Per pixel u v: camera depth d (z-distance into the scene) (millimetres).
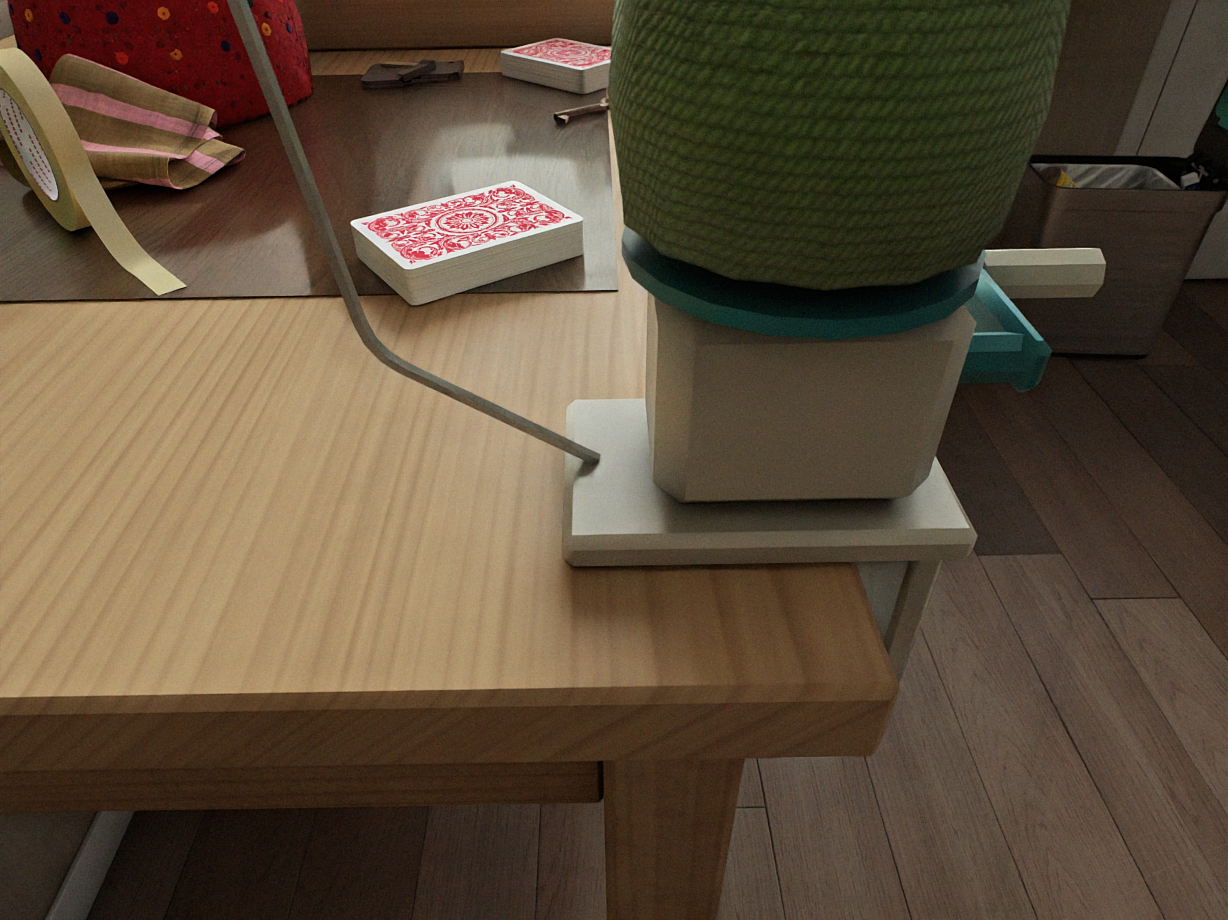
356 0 682
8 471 262
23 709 195
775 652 202
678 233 168
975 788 963
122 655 204
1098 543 1274
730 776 252
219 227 411
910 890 874
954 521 220
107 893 884
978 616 1165
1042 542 1278
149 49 503
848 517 222
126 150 451
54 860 825
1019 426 1514
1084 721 1030
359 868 901
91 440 274
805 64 136
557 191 442
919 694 1065
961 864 895
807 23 133
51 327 335
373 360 312
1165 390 1598
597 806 952
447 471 259
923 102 138
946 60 136
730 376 192
